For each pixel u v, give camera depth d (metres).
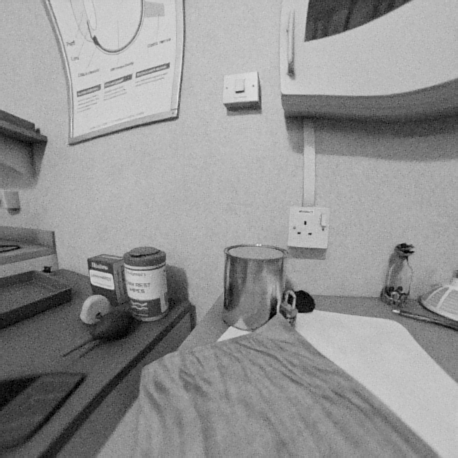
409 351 0.225
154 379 0.192
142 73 0.498
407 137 0.355
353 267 0.426
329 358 0.226
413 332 0.265
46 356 0.268
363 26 0.262
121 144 0.551
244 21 0.410
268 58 0.409
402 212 0.379
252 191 0.468
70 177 0.636
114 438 0.137
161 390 0.176
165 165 0.519
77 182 0.626
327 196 0.425
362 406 0.158
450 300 0.302
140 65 0.496
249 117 0.446
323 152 0.413
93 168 0.595
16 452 0.182
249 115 0.445
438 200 0.354
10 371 0.251
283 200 0.452
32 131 0.636
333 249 0.435
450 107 0.305
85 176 0.610
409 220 0.376
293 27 0.262
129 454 0.129
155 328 0.388
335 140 0.402
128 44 0.498
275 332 0.287
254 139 0.450
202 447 0.129
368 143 0.381
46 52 0.594
